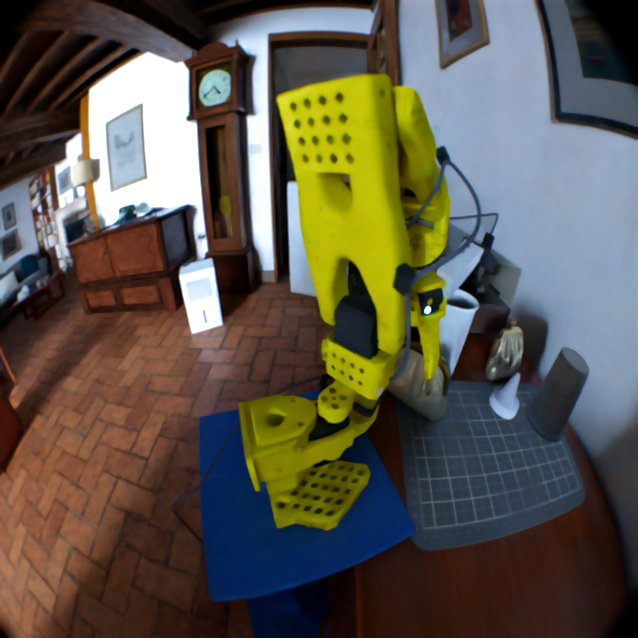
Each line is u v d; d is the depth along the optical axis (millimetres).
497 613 102
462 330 293
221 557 147
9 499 458
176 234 2015
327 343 187
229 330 1825
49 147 1952
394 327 139
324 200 115
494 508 186
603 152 122
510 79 290
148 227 1717
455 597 131
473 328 411
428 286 224
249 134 1804
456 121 603
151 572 583
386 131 80
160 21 714
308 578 139
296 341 1714
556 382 220
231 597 124
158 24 715
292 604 573
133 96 1465
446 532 181
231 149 1700
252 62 1456
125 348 1645
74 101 1255
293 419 167
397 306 129
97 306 2060
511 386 273
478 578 138
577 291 264
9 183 1320
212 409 1244
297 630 502
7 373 1236
